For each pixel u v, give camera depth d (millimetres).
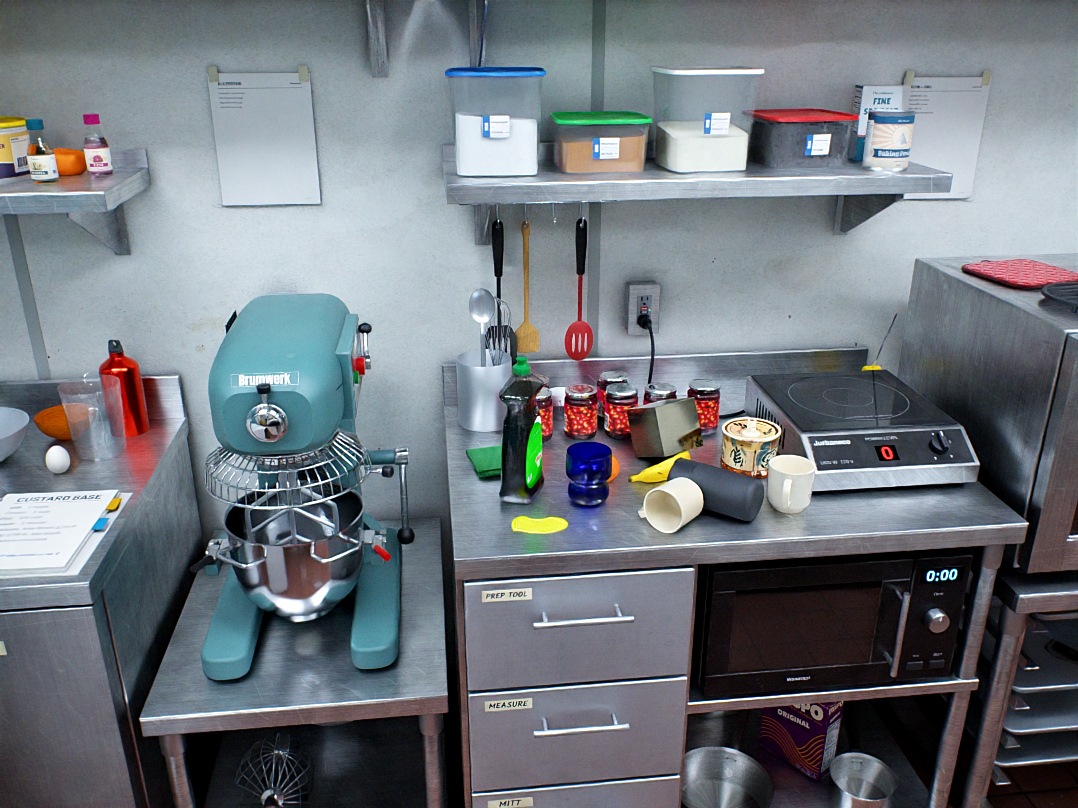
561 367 2186
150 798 1757
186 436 2127
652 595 1639
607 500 1757
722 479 1672
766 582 1692
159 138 1917
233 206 1984
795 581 1699
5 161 1724
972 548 1903
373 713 1702
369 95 1932
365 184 1999
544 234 2084
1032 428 1698
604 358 2193
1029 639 2143
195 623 1909
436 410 2213
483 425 2041
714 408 2007
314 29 1873
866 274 2209
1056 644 2124
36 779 1635
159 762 1821
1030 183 2171
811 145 1849
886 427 1824
